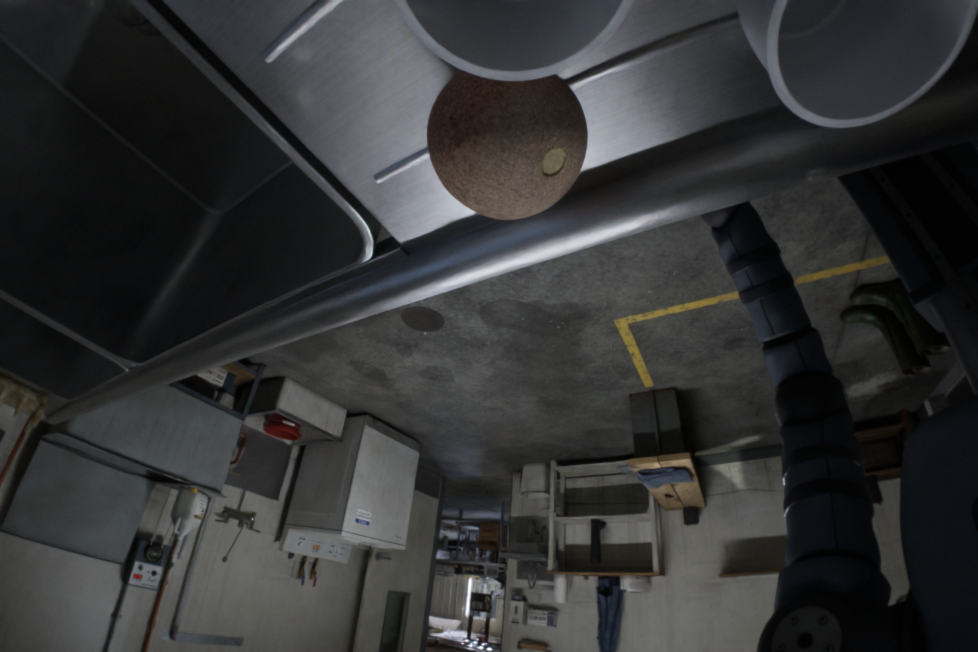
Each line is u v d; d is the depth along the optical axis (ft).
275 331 1.219
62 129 1.595
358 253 1.014
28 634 4.779
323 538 10.152
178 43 0.561
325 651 9.748
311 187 1.555
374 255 0.988
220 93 1.654
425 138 0.708
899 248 1.102
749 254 1.349
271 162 1.976
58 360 2.661
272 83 0.632
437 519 14.330
